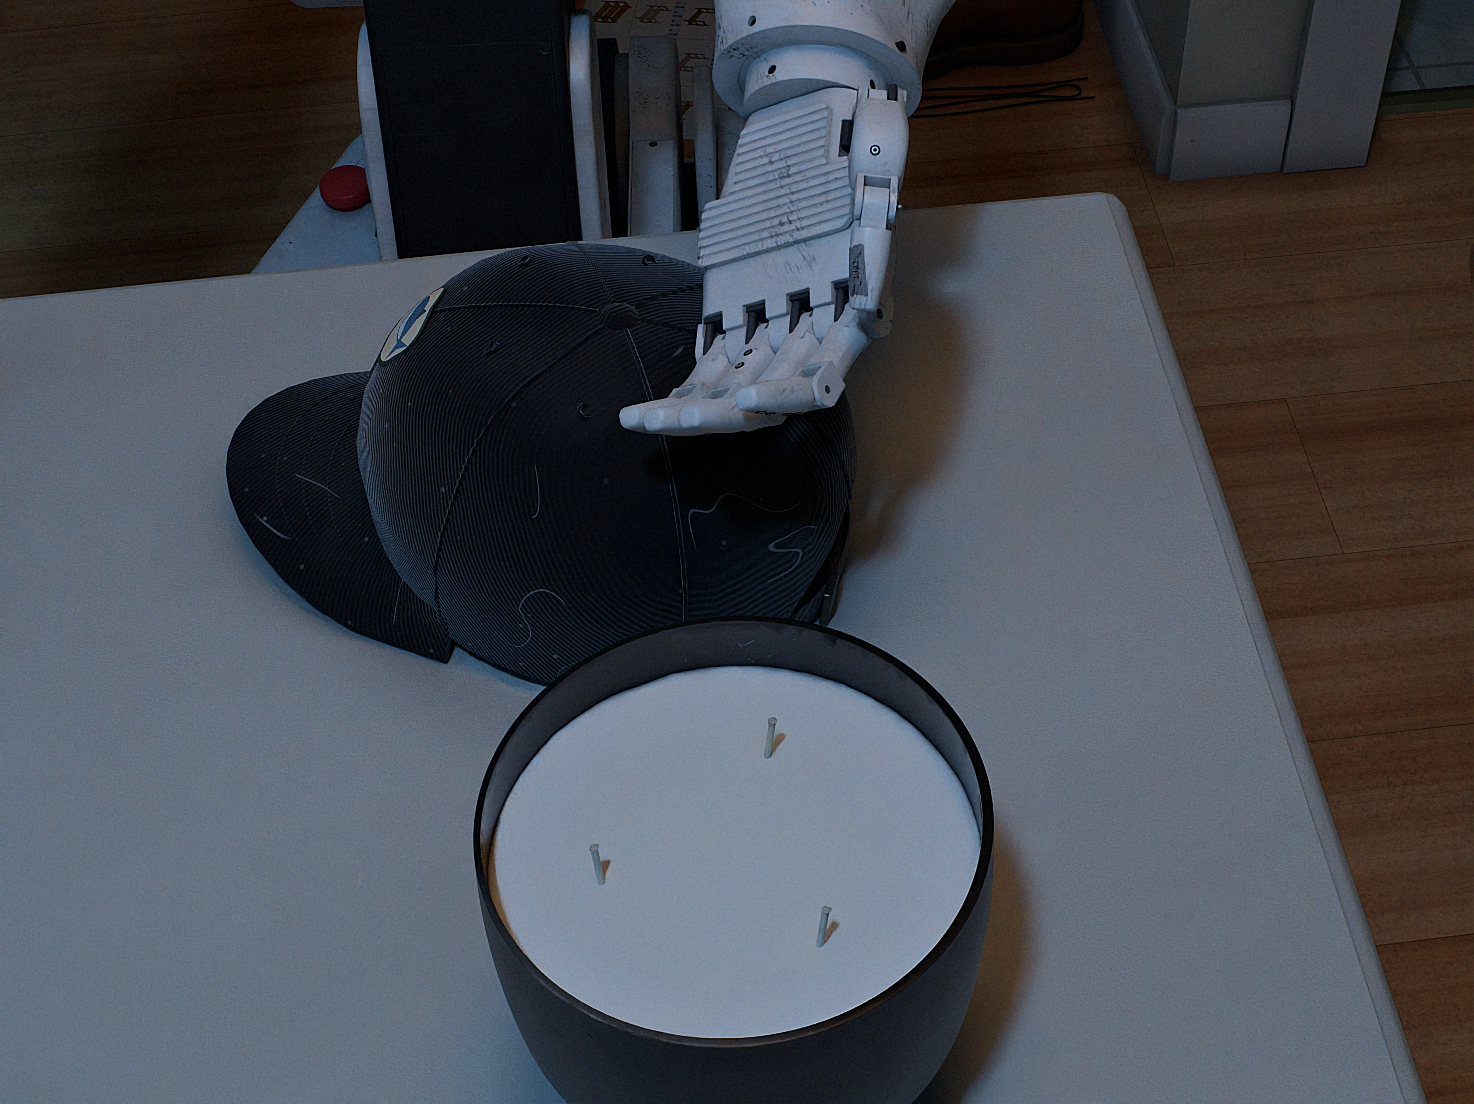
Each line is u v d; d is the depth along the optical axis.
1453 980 1.645
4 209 2.281
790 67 0.824
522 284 0.882
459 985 0.825
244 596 0.953
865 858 0.708
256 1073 0.804
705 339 0.829
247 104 2.382
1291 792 0.870
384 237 1.298
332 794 0.884
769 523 0.868
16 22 2.496
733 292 0.822
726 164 1.697
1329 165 2.250
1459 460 1.987
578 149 1.267
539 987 0.657
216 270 2.208
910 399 1.017
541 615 0.872
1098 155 2.280
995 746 0.889
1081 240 1.085
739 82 0.854
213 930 0.844
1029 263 1.075
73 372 1.047
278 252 1.648
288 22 2.477
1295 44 2.151
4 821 0.880
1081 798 0.871
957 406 1.013
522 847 0.715
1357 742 1.790
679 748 0.738
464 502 0.862
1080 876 0.848
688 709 0.749
